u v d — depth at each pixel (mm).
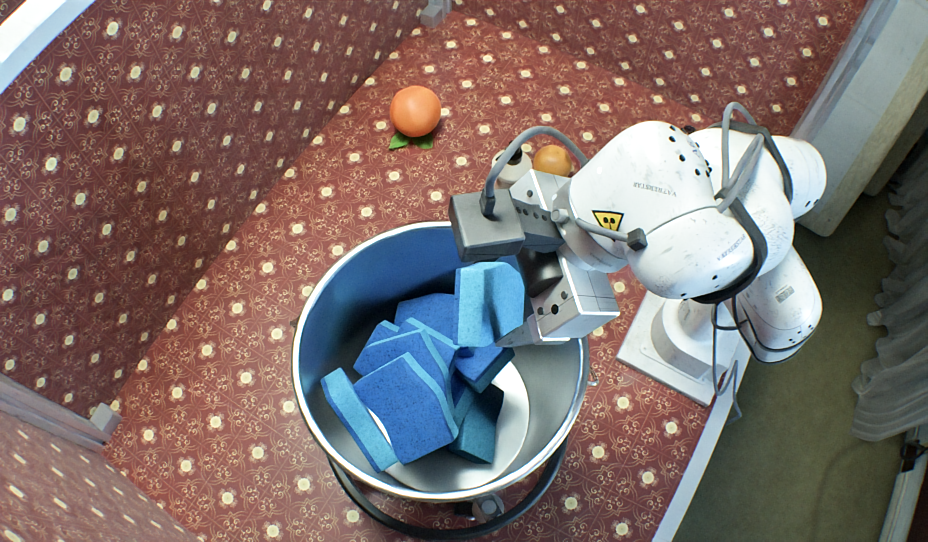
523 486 907
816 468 1728
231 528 881
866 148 1726
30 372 751
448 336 697
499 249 413
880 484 1676
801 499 1687
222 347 1018
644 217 382
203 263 1064
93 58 631
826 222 2009
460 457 775
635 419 946
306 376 596
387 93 1258
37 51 258
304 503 901
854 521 1631
